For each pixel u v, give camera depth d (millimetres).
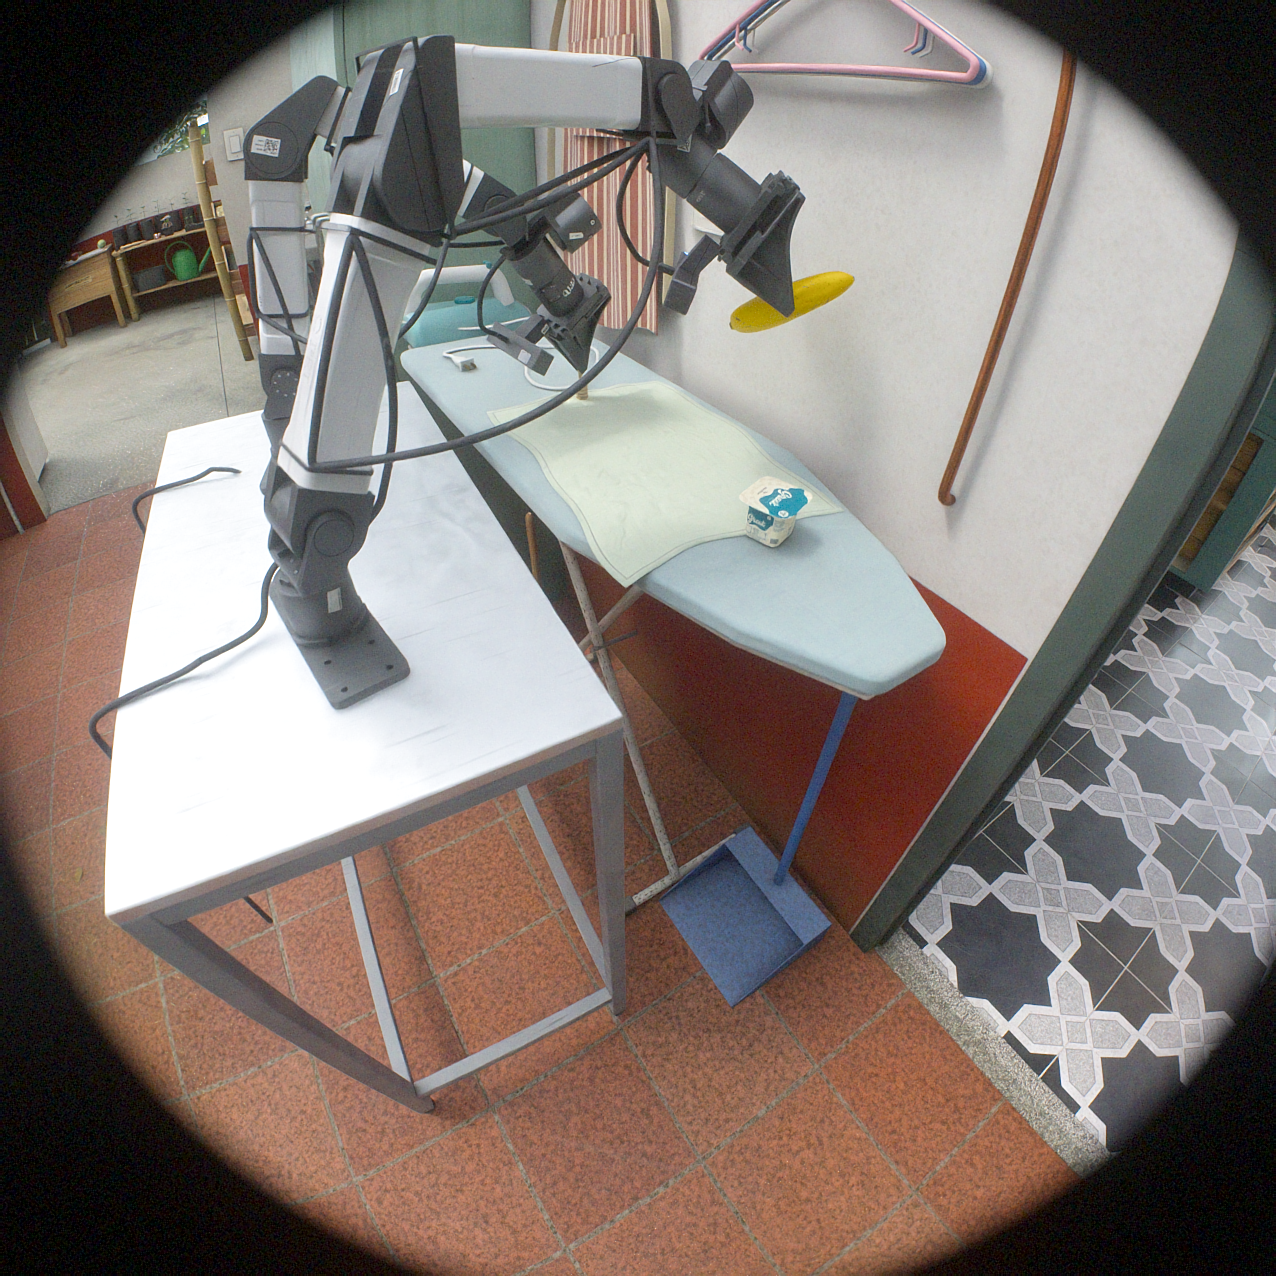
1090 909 1223
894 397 686
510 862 1279
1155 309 434
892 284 633
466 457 1468
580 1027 1045
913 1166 882
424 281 1087
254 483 740
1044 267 496
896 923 1100
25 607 1788
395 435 439
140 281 4298
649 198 865
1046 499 578
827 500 732
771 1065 1009
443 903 1203
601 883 686
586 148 932
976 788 778
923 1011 1077
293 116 524
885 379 688
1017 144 468
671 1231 814
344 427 440
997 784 754
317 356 412
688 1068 1002
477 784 447
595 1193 853
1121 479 509
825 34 564
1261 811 1398
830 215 662
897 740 882
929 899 1246
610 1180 868
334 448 440
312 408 401
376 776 435
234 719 465
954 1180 859
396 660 509
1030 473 582
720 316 883
